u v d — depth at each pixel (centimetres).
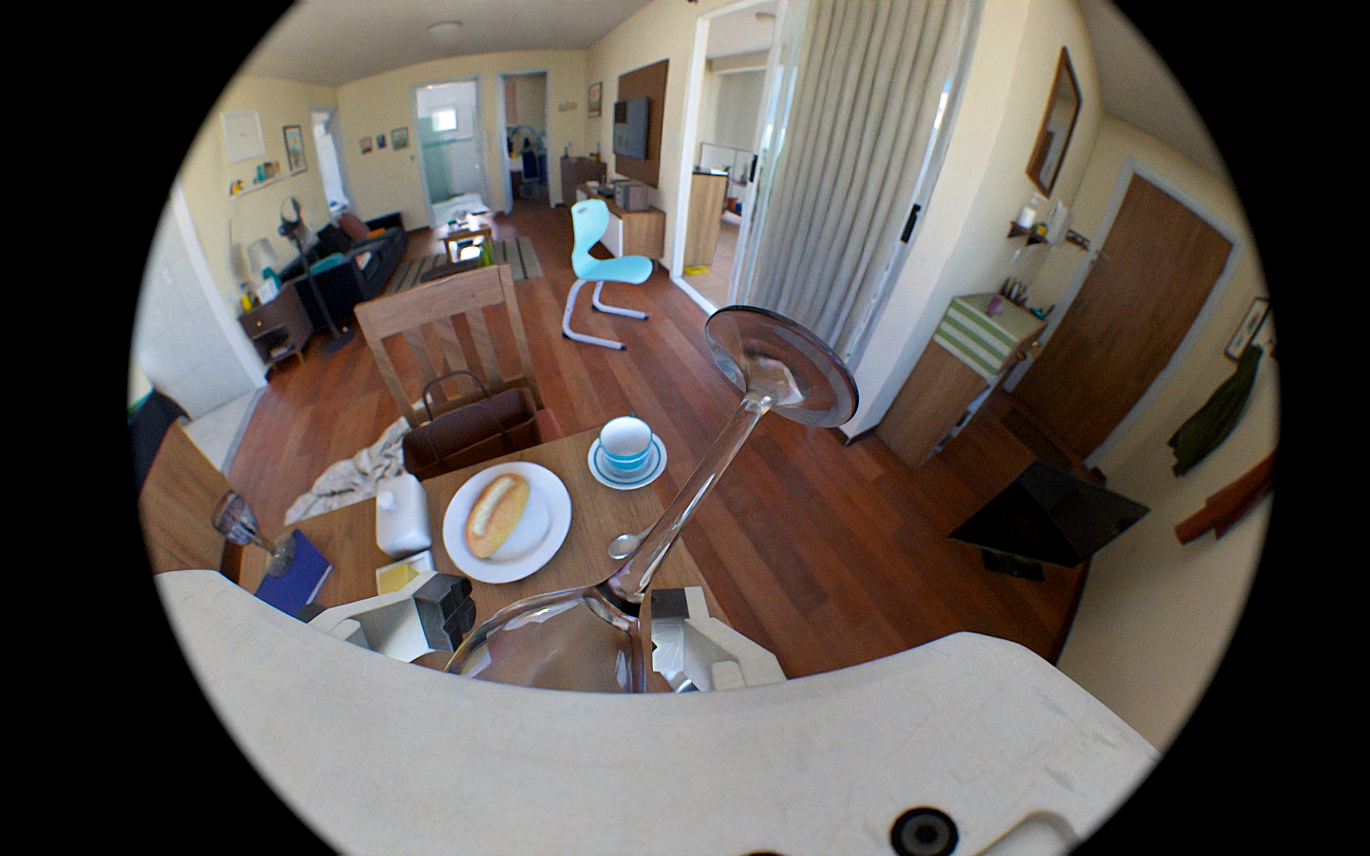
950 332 123.6
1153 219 89.2
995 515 108.9
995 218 95.5
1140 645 41.4
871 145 99.8
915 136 83.4
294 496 95.7
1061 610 100.6
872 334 135.9
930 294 106.4
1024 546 114.3
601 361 193.5
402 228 289.4
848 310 137.6
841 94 98.1
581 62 331.1
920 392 145.1
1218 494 33.2
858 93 92.2
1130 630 51.1
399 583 29.8
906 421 156.1
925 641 97.9
